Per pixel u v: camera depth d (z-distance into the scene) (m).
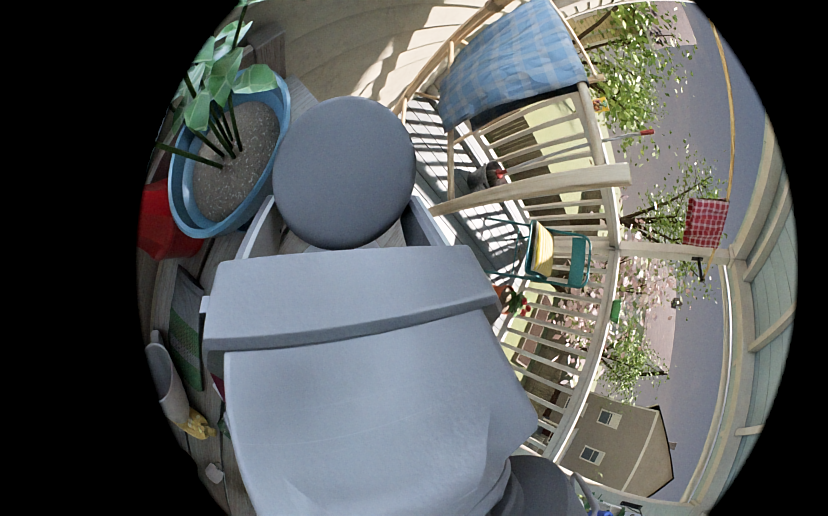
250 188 0.079
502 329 1.680
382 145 0.085
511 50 0.217
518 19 0.185
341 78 0.292
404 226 0.116
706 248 0.659
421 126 1.138
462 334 0.052
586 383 0.948
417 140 1.135
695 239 0.582
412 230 0.105
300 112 0.147
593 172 0.185
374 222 0.088
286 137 0.053
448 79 0.331
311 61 0.157
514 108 0.291
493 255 1.695
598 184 0.185
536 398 1.134
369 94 0.517
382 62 0.381
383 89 0.586
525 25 0.184
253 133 0.067
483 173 1.270
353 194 0.079
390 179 0.090
